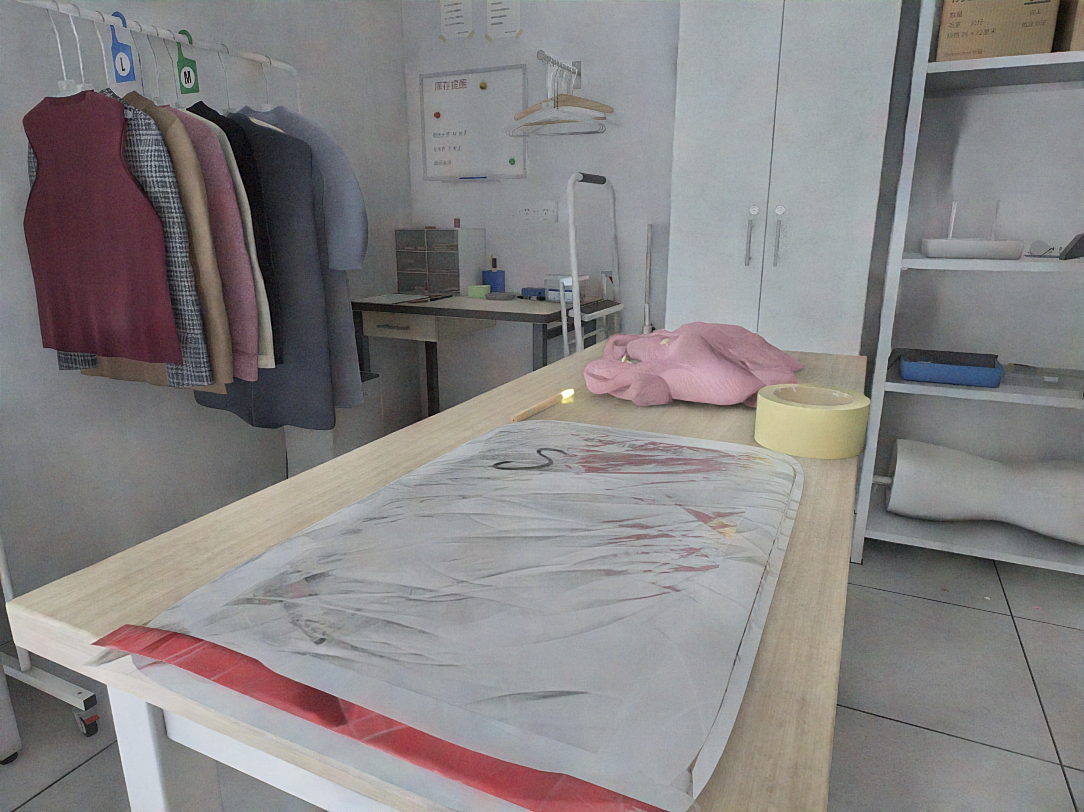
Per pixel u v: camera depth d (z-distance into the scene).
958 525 2.207
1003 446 2.355
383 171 2.933
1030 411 2.297
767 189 2.064
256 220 1.668
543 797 0.256
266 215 1.851
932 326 2.360
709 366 0.830
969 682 1.643
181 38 1.693
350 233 1.904
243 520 0.515
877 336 2.428
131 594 0.413
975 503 2.110
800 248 2.064
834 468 0.624
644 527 0.473
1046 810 1.287
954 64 1.800
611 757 0.272
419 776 0.270
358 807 0.369
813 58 1.933
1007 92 2.119
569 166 2.773
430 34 2.894
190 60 1.715
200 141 1.587
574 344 2.949
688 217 2.182
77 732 1.480
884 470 2.536
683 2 2.041
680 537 0.460
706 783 0.275
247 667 0.327
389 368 3.121
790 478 0.569
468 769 0.269
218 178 1.579
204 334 1.548
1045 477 2.074
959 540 2.104
